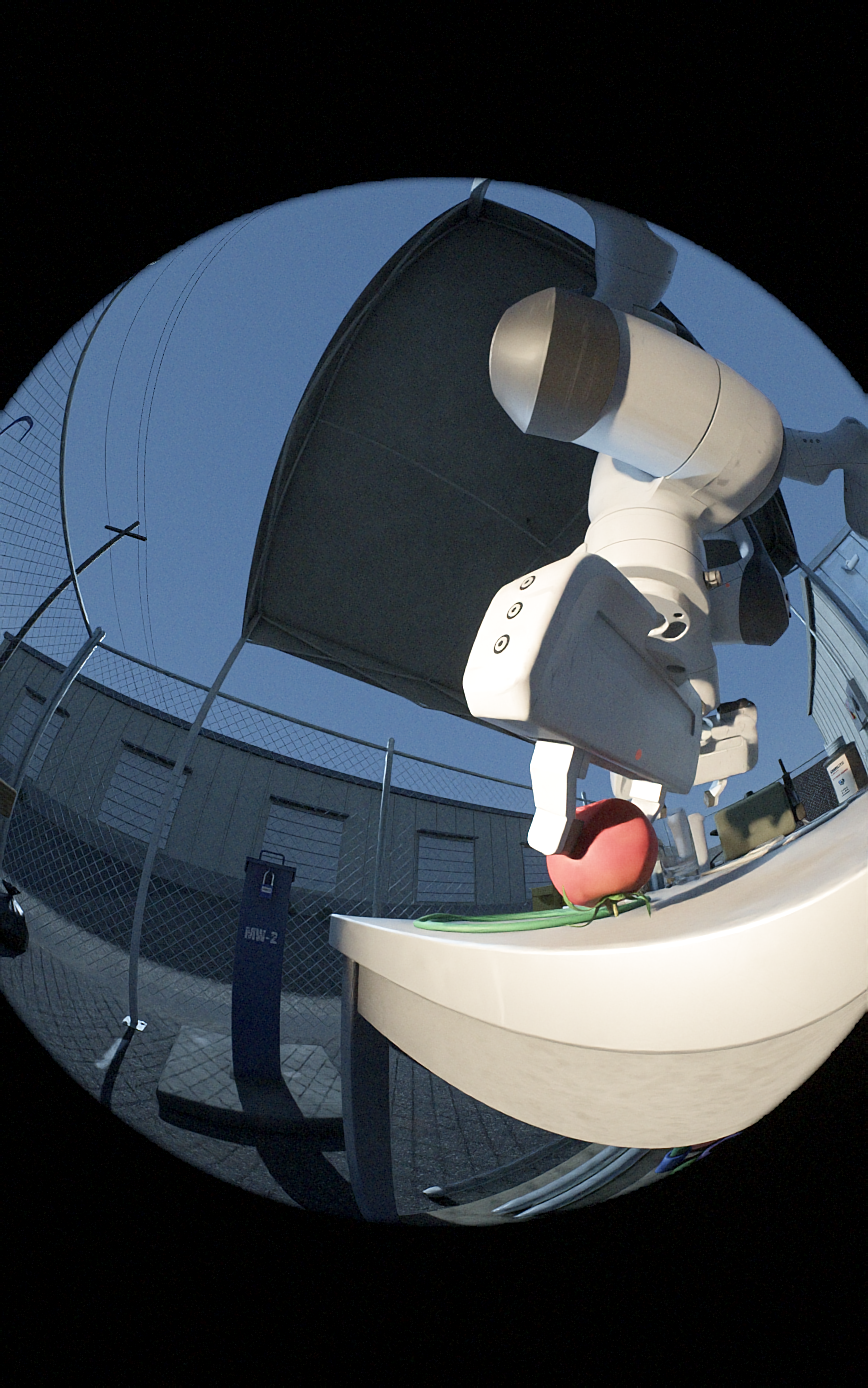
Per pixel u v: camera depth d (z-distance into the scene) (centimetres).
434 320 58.9
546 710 9.5
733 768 25.9
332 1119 26.1
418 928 19.0
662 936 5.4
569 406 9.5
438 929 16.7
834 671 154.9
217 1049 41.9
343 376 75.6
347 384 79.0
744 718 24.4
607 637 11.7
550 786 12.1
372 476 116.5
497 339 8.1
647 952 5.3
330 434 96.3
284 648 165.5
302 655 174.5
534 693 9.2
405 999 14.6
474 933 15.1
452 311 55.7
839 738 25.1
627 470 14.6
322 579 164.4
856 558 72.0
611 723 11.3
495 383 10.6
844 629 104.7
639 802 17.1
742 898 5.8
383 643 197.7
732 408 5.5
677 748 15.2
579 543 156.0
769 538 105.8
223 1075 29.3
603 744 11.2
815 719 281.3
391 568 167.7
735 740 25.4
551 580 9.8
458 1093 49.5
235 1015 46.9
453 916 26.1
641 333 5.0
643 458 11.0
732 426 6.2
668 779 14.8
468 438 107.9
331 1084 43.7
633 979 5.1
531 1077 6.0
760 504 9.4
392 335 63.2
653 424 8.5
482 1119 33.4
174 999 67.9
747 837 44.5
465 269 36.6
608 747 11.4
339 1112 29.7
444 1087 53.7
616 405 8.5
